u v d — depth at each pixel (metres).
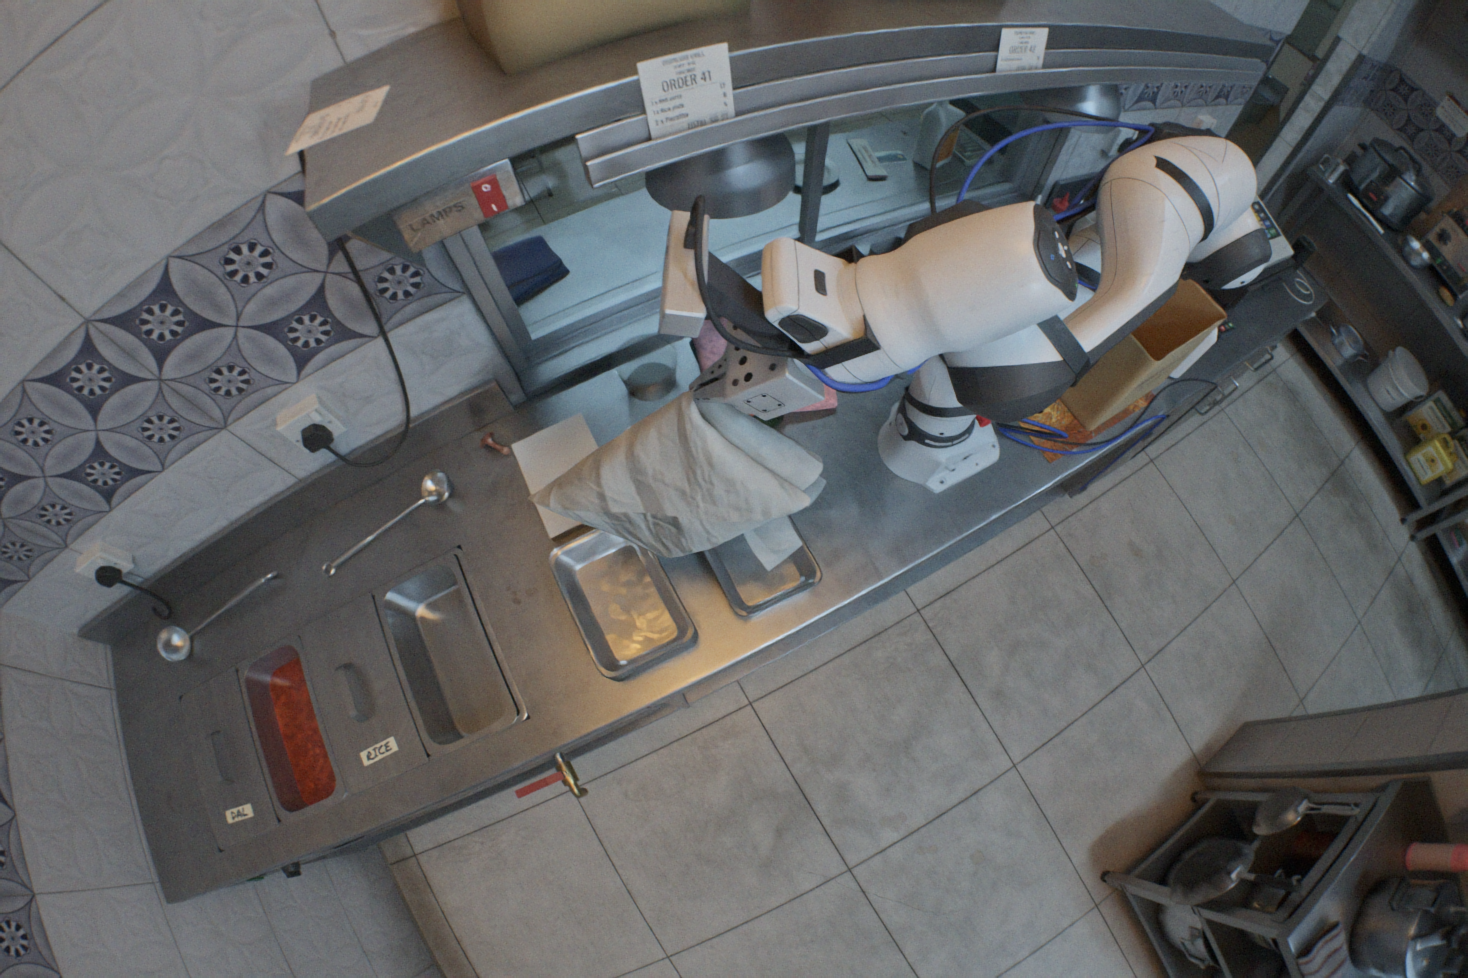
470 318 0.827
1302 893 0.775
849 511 0.975
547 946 1.410
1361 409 1.976
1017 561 1.878
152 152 0.345
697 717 1.693
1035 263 0.303
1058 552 1.889
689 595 0.921
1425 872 0.677
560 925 1.439
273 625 0.883
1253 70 0.589
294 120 0.428
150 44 0.257
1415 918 0.522
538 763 0.996
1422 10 0.839
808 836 1.559
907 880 1.502
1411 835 0.723
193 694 0.817
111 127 0.290
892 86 0.434
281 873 1.038
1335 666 1.692
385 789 0.788
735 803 1.597
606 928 1.441
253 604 0.897
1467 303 1.421
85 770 0.642
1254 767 1.334
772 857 1.535
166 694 0.817
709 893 1.492
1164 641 1.763
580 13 0.336
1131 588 1.838
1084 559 1.879
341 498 0.971
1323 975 0.608
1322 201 1.980
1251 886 1.013
